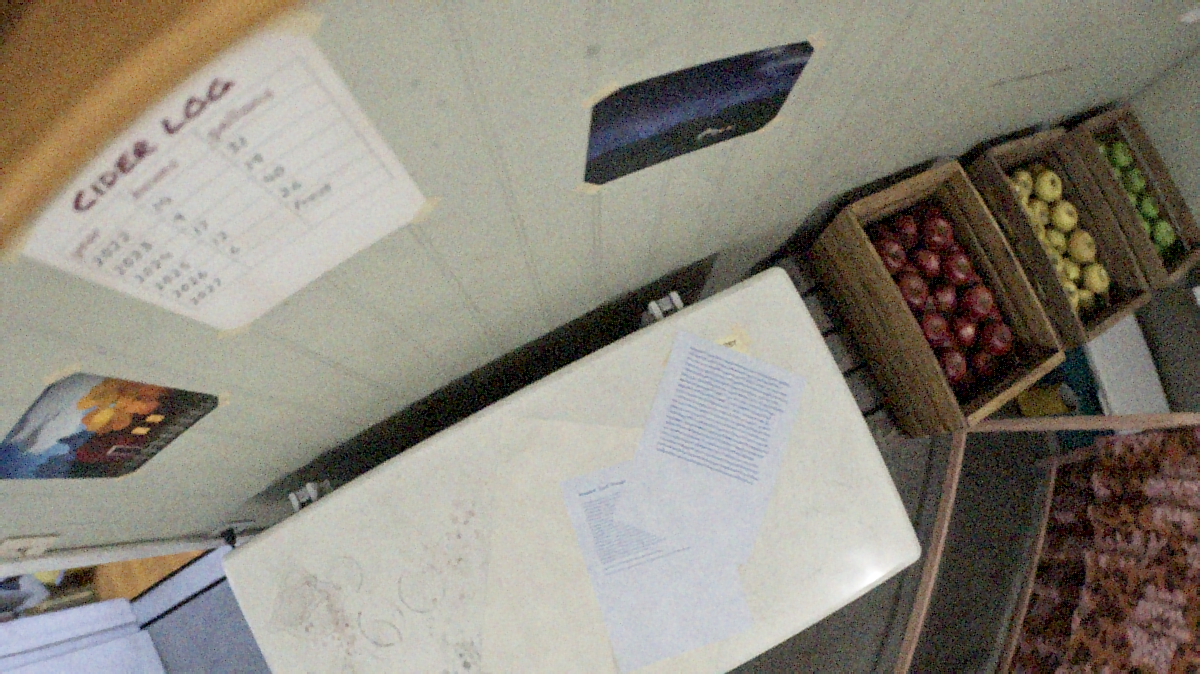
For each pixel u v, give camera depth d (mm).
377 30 273
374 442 1184
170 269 364
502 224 600
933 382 1008
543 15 324
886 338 1094
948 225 1052
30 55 83
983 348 1077
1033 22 519
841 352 1225
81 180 231
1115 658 957
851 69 553
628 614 919
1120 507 1029
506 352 1065
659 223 807
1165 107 931
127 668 1566
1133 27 566
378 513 928
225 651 1765
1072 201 1091
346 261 510
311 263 478
